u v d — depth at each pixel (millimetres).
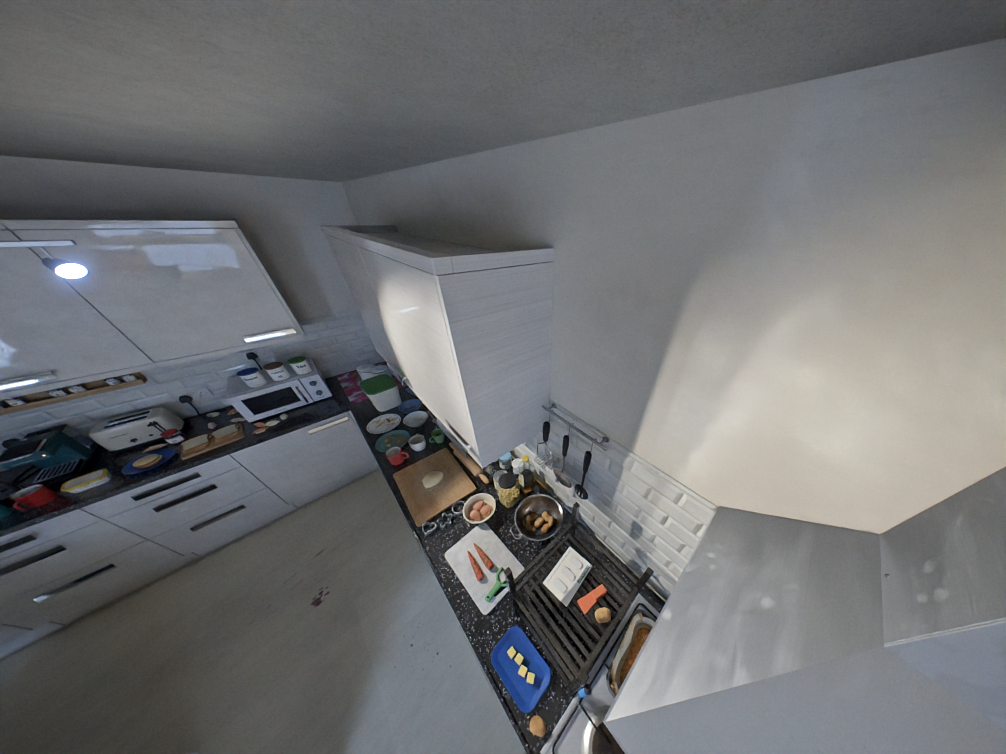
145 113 501
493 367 734
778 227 377
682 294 509
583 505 1183
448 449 1612
